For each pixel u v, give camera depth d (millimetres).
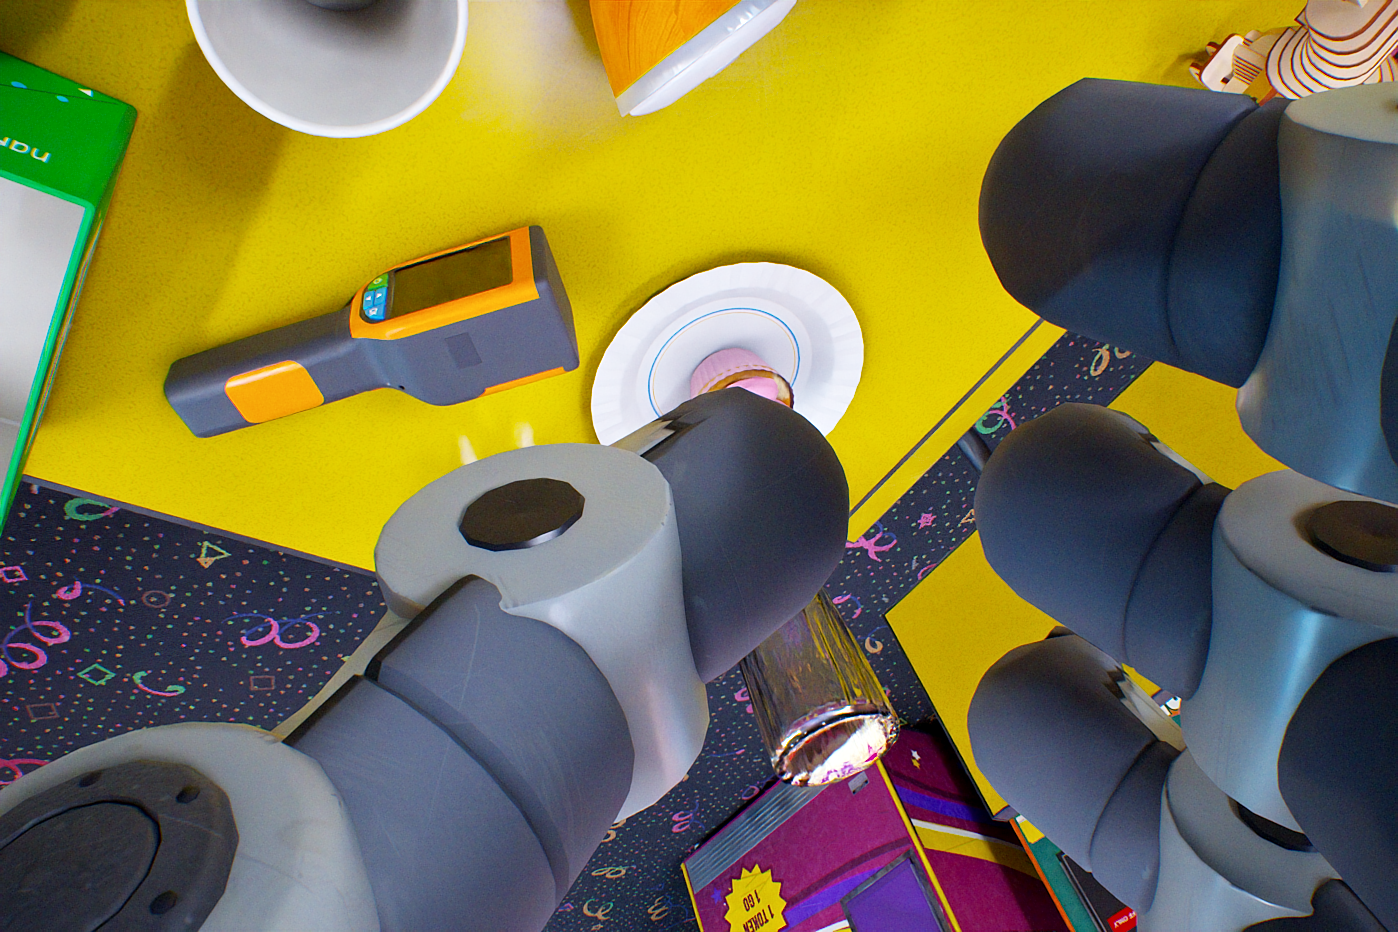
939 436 1146
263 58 335
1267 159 56
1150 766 88
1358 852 56
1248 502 71
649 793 81
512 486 82
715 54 364
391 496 588
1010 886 2258
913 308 611
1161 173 61
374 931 51
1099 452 82
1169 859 83
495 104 447
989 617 1015
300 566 1579
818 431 97
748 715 2319
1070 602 82
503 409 569
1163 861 84
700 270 545
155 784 51
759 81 478
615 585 71
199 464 531
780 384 567
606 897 2797
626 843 2594
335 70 359
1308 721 60
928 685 1046
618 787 70
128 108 393
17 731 1640
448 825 57
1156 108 64
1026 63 515
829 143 514
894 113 513
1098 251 66
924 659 1062
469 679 63
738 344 588
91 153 351
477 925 57
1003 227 74
